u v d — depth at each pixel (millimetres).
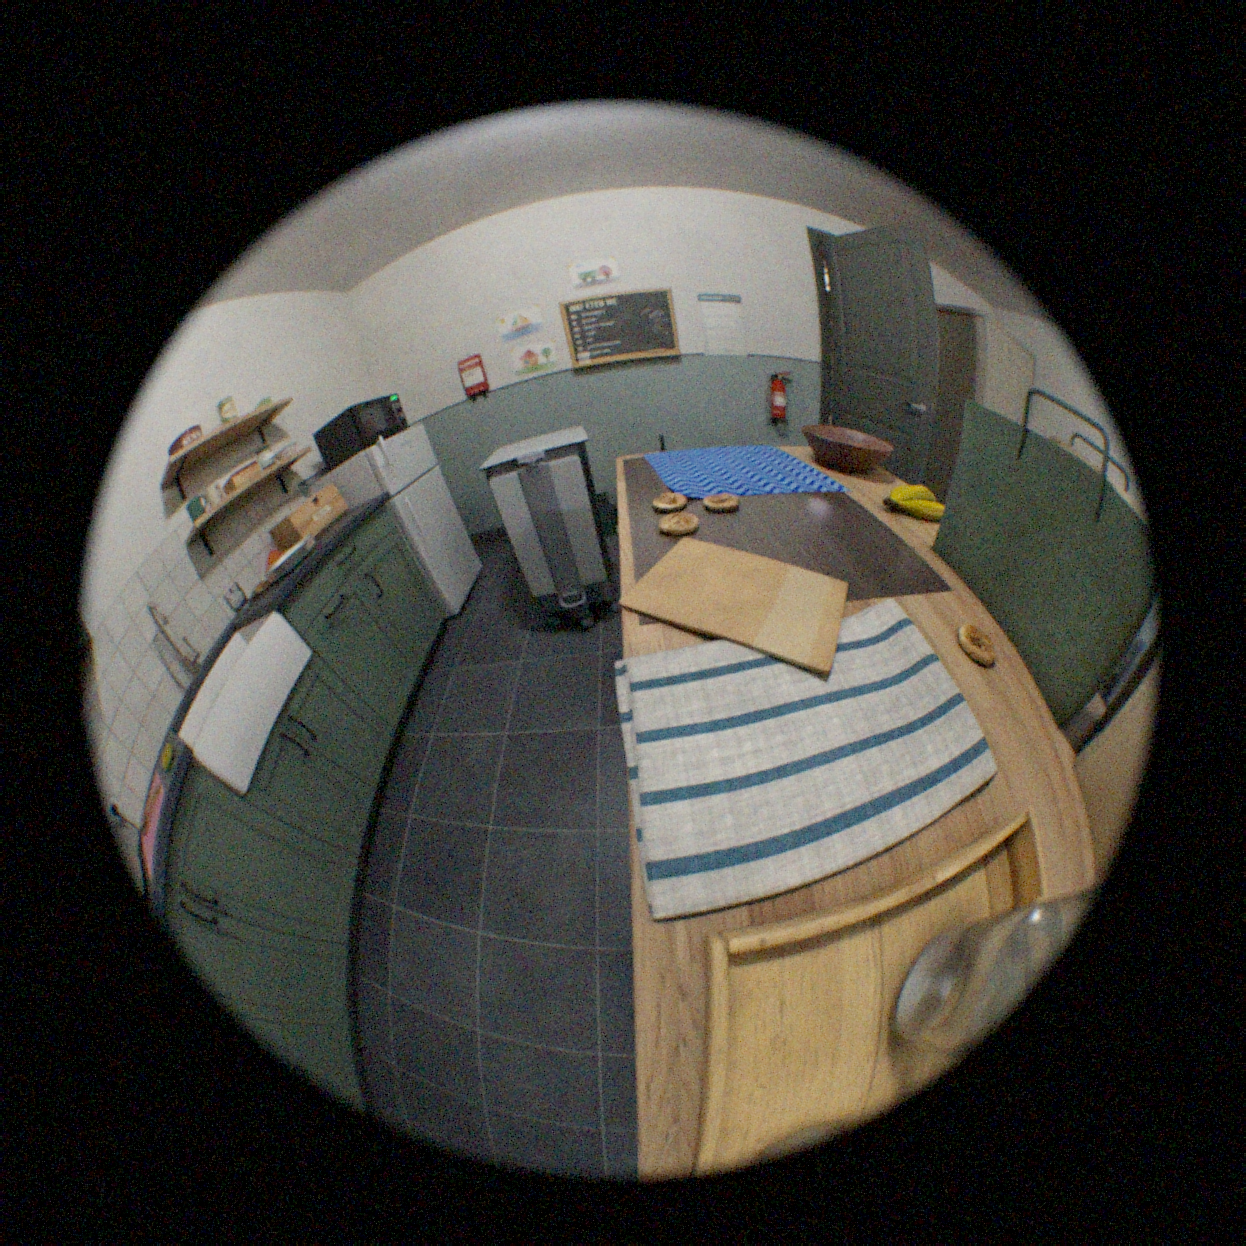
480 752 1216
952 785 134
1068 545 82
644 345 1525
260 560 876
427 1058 284
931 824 129
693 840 164
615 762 1116
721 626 276
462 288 1083
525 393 1747
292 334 570
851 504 436
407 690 1353
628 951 658
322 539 944
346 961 500
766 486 505
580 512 1170
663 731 219
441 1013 462
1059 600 107
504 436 1964
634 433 2004
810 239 682
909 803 142
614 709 1275
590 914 755
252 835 402
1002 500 167
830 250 681
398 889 805
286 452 801
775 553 357
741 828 165
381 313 1041
